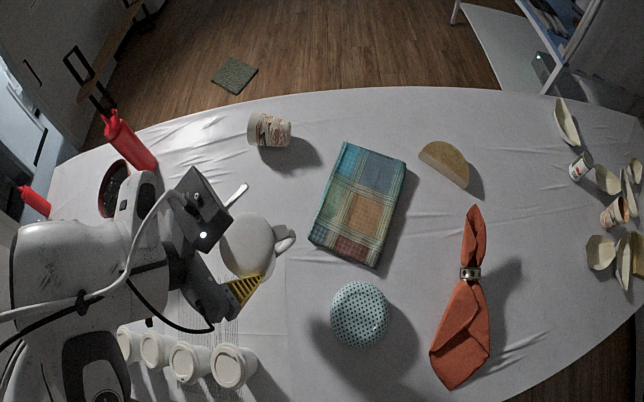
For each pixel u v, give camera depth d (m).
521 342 0.485
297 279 0.547
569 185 0.631
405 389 0.466
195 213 0.218
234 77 1.750
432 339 0.503
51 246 0.086
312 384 0.470
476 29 1.684
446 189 0.622
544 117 0.720
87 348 0.100
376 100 0.714
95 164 0.657
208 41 1.983
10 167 1.048
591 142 0.695
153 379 0.436
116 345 0.134
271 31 1.971
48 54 0.852
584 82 1.529
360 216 0.585
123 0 1.689
